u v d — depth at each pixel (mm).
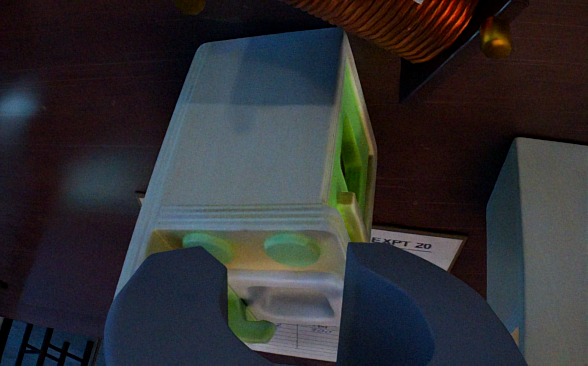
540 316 211
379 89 256
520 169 251
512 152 265
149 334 104
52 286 568
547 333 207
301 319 235
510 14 137
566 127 252
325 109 204
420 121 269
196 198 198
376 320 136
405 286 126
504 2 136
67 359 5231
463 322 109
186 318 110
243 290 218
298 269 203
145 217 200
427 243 357
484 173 293
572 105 240
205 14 235
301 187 188
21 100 305
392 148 289
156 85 278
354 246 160
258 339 214
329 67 216
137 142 322
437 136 276
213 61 239
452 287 126
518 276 230
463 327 108
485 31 139
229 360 97
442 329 107
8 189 401
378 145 289
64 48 265
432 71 164
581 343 203
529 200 242
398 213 339
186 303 117
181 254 152
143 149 326
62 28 253
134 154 332
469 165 290
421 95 172
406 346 122
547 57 221
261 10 229
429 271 137
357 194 253
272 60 228
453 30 152
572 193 242
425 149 285
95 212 404
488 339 103
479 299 119
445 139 276
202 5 145
